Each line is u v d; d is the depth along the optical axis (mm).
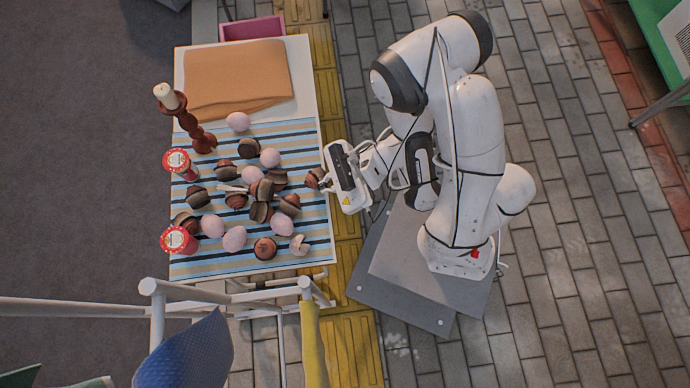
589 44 1940
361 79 1878
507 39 1954
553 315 1508
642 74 1878
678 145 1749
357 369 1449
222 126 1161
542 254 1588
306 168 1113
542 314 1508
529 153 1740
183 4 2015
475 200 677
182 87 1208
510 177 745
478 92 563
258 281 1537
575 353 1461
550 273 1561
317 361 604
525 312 1511
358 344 1478
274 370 1446
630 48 1929
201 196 1031
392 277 1060
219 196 1086
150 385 428
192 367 485
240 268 1018
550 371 1445
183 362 467
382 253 1083
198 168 1115
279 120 1168
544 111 1813
